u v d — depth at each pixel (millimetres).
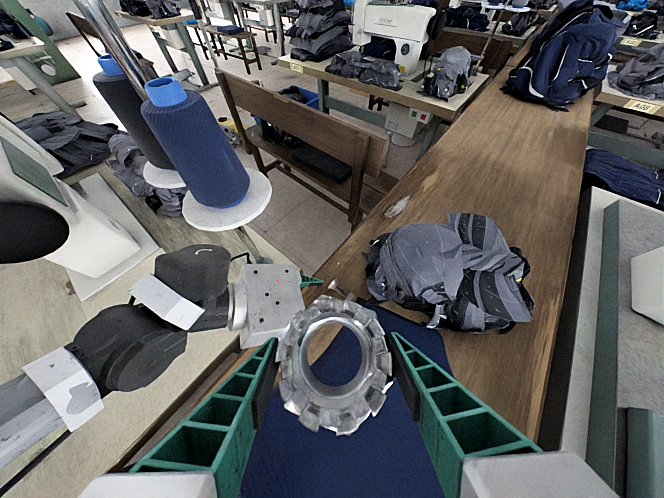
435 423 55
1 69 3607
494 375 353
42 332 399
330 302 89
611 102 1017
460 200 590
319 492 279
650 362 326
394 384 348
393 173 1798
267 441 309
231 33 2882
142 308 232
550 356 368
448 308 370
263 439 310
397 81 1044
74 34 4826
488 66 1455
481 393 339
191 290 226
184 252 244
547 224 539
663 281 355
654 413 268
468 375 354
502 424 51
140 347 182
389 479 285
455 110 906
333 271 469
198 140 161
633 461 256
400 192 612
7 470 290
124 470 660
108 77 182
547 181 635
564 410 325
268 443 307
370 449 303
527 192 608
